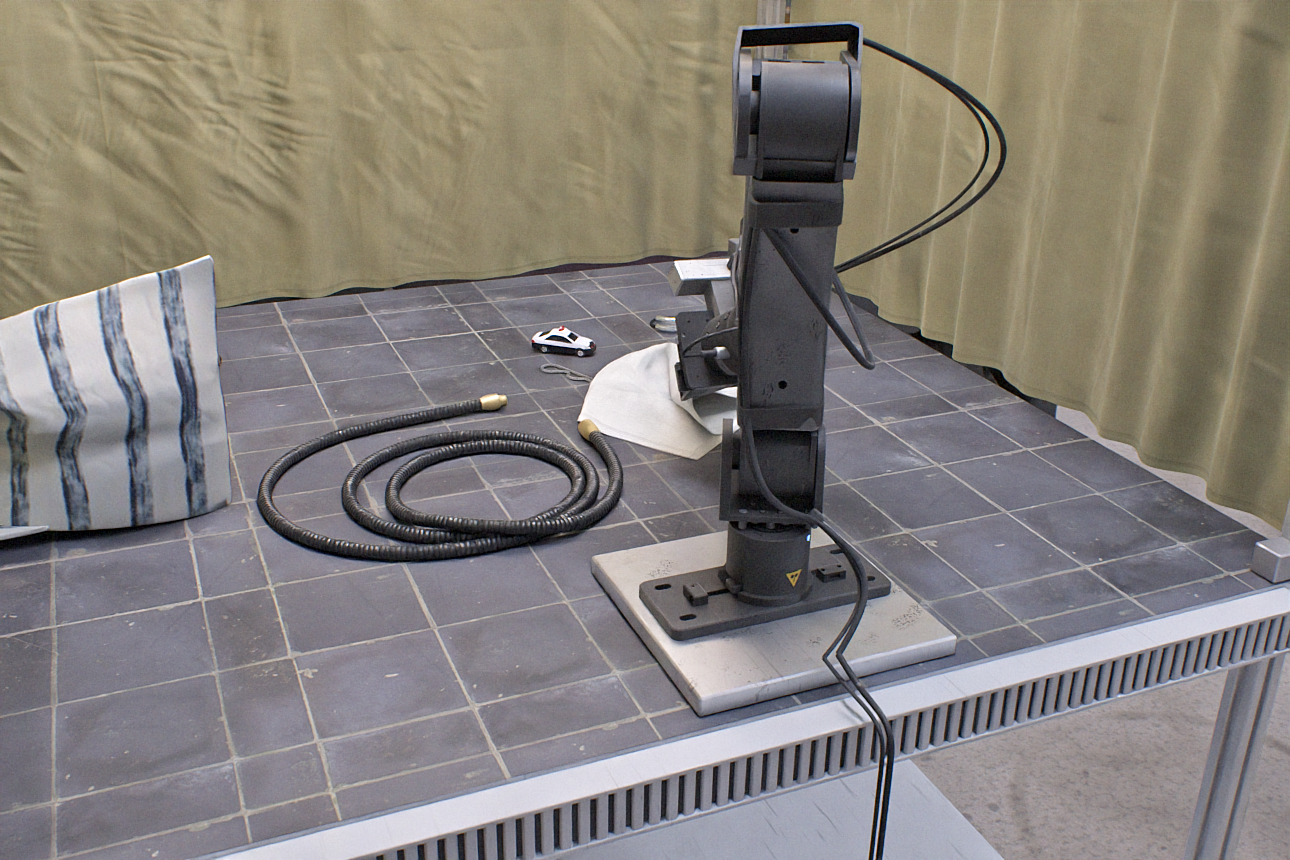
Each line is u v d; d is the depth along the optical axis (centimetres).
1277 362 113.1
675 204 189.9
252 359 150.3
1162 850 192.1
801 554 96.9
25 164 152.9
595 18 174.8
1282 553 106.5
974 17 144.8
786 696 91.3
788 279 88.5
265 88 160.9
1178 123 119.5
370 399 139.9
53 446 107.0
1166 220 123.0
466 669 93.6
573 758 84.6
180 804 79.8
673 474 124.2
